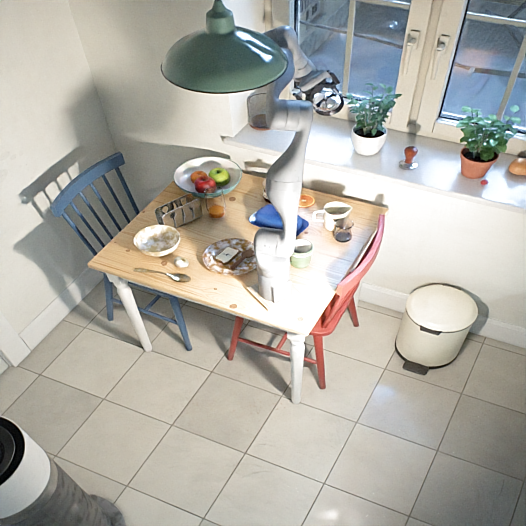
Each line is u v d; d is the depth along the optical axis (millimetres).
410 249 2515
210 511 2284
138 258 2188
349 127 2415
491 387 2594
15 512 1566
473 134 2073
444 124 2258
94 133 2587
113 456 2438
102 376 2685
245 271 2108
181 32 2083
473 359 2688
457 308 2417
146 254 2154
